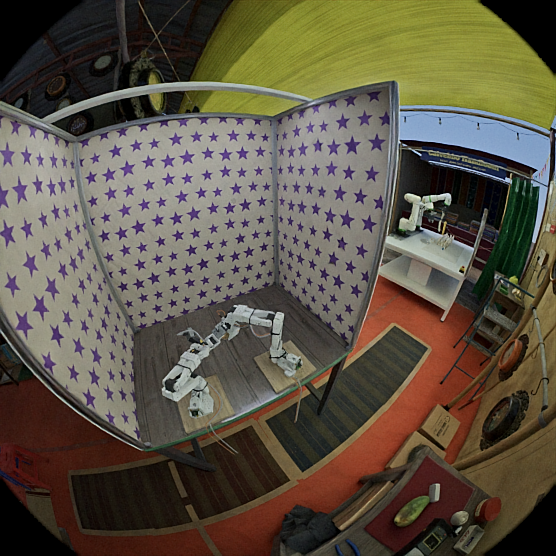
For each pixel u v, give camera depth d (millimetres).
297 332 902
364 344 1808
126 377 562
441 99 1182
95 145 424
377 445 951
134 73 460
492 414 360
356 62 1040
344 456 925
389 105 348
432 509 193
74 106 181
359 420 1148
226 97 2162
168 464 807
